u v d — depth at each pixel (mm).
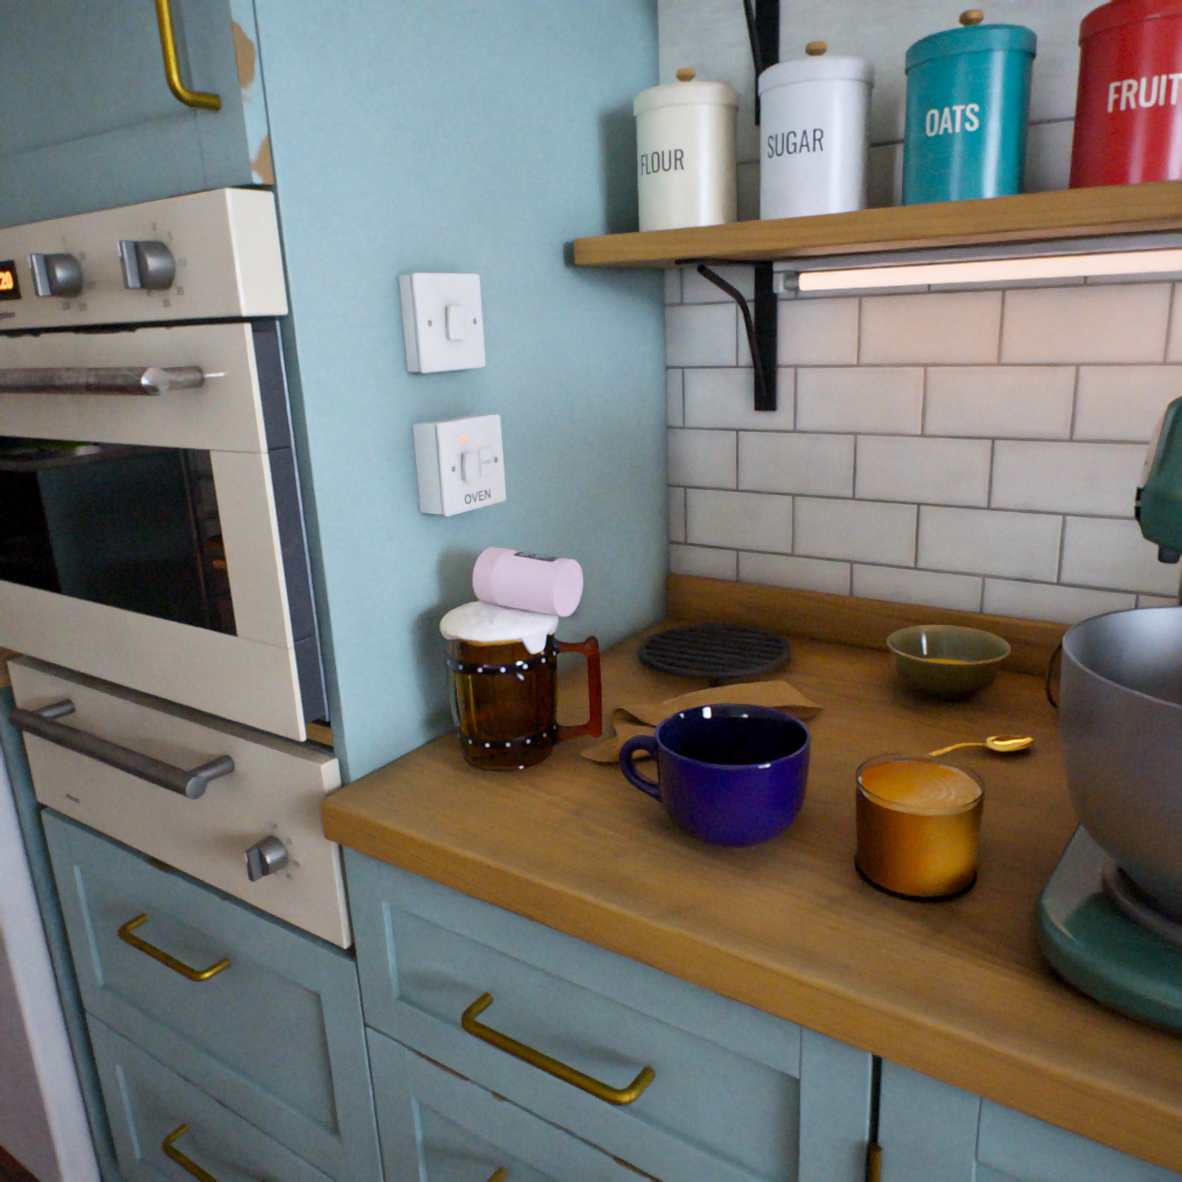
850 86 911
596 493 1164
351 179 813
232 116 736
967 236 833
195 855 1051
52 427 954
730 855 748
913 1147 618
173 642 926
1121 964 553
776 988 624
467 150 918
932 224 828
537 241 1018
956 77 836
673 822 800
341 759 897
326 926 938
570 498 1122
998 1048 546
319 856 915
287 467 814
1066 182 955
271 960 1021
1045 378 1010
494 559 882
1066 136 946
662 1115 752
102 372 775
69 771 1178
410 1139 954
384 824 820
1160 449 496
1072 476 1018
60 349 910
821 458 1170
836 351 1128
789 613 1227
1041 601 1067
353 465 853
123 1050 1306
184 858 1067
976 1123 588
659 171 1014
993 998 583
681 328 1233
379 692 913
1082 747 570
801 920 665
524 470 1047
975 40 822
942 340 1058
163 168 798
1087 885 628
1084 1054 537
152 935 1184
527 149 987
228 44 720
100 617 994
